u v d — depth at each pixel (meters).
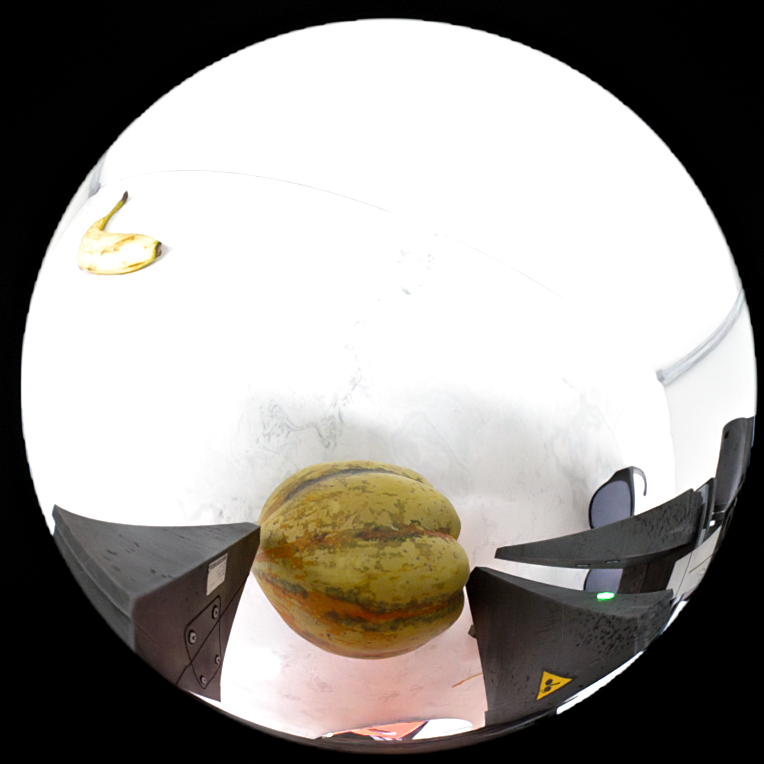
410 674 0.139
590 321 0.381
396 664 0.141
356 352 0.223
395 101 0.186
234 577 0.070
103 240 0.138
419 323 0.254
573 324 0.354
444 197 0.281
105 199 0.180
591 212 0.244
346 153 0.245
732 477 0.054
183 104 0.123
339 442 0.193
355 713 0.107
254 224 0.238
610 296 0.339
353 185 0.280
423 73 0.149
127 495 0.128
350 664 0.133
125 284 0.172
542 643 0.054
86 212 0.158
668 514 0.073
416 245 0.296
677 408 0.399
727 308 0.205
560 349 0.318
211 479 0.156
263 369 0.194
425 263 0.289
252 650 0.117
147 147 0.170
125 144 0.115
